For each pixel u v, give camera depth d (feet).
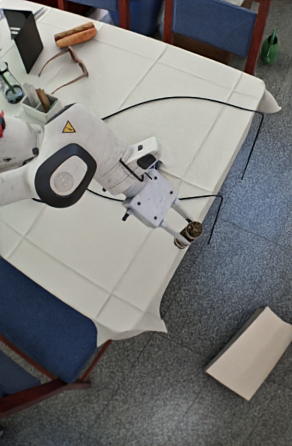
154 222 2.187
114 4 5.012
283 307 4.519
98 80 3.606
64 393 3.806
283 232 5.176
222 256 5.005
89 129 1.969
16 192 2.110
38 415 3.554
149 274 2.532
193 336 4.345
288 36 7.660
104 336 2.390
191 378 3.989
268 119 6.361
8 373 2.195
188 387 3.912
